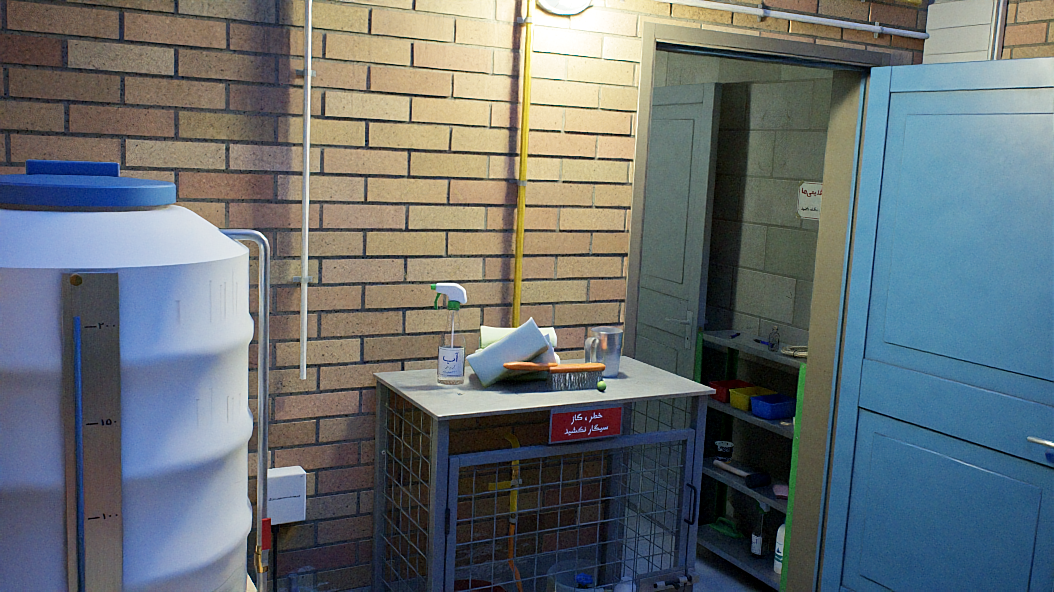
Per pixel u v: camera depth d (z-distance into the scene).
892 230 3.200
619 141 2.834
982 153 2.905
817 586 3.588
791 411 3.953
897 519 3.213
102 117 2.173
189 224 1.816
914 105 3.111
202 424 1.770
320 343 2.495
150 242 1.690
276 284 2.420
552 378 2.473
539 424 2.849
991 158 2.880
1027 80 2.771
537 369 2.456
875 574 3.299
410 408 2.646
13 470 1.591
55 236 1.615
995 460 2.906
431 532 2.269
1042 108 2.746
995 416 2.891
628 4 2.779
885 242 3.225
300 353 2.458
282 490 2.442
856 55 3.218
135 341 1.642
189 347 1.709
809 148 3.912
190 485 1.760
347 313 2.518
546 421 2.863
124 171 2.212
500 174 2.668
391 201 2.528
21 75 2.086
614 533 3.002
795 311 4.006
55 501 1.615
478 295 2.690
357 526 2.621
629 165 2.867
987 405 2.912
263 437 2.019
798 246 3.981
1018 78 2.795
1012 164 2.824
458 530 2.773
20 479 1.588
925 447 3.116
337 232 2.471
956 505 3.020
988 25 3.143
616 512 2.970
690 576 2.641
